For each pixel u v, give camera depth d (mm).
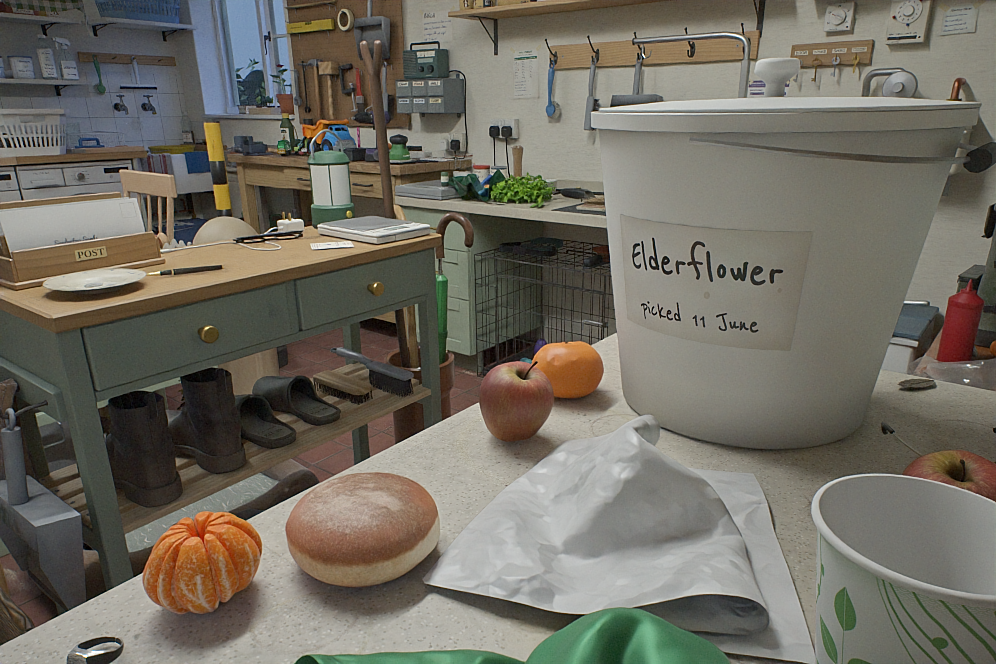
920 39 2230
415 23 3528
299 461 2398
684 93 2775
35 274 1156
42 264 1161
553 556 416
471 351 3088
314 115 4155
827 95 2467
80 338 1051
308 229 1675
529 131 3274
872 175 458
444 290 1869
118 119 4697
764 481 508
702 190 484
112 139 4458
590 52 2957
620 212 557
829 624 270
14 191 3818
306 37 4019
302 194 4327
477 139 3476
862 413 575
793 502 481
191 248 1461
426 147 3701
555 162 3228
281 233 1535
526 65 3187
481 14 3055
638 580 375
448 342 3149
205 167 4754
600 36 2932
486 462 538
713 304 513
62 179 3980
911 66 2297
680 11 2703
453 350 3142
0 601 1298
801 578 405
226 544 376
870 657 255
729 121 452
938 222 2361
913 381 679
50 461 2034
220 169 3003
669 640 312
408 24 3559
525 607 383
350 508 401
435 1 3415
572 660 298
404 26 3579
